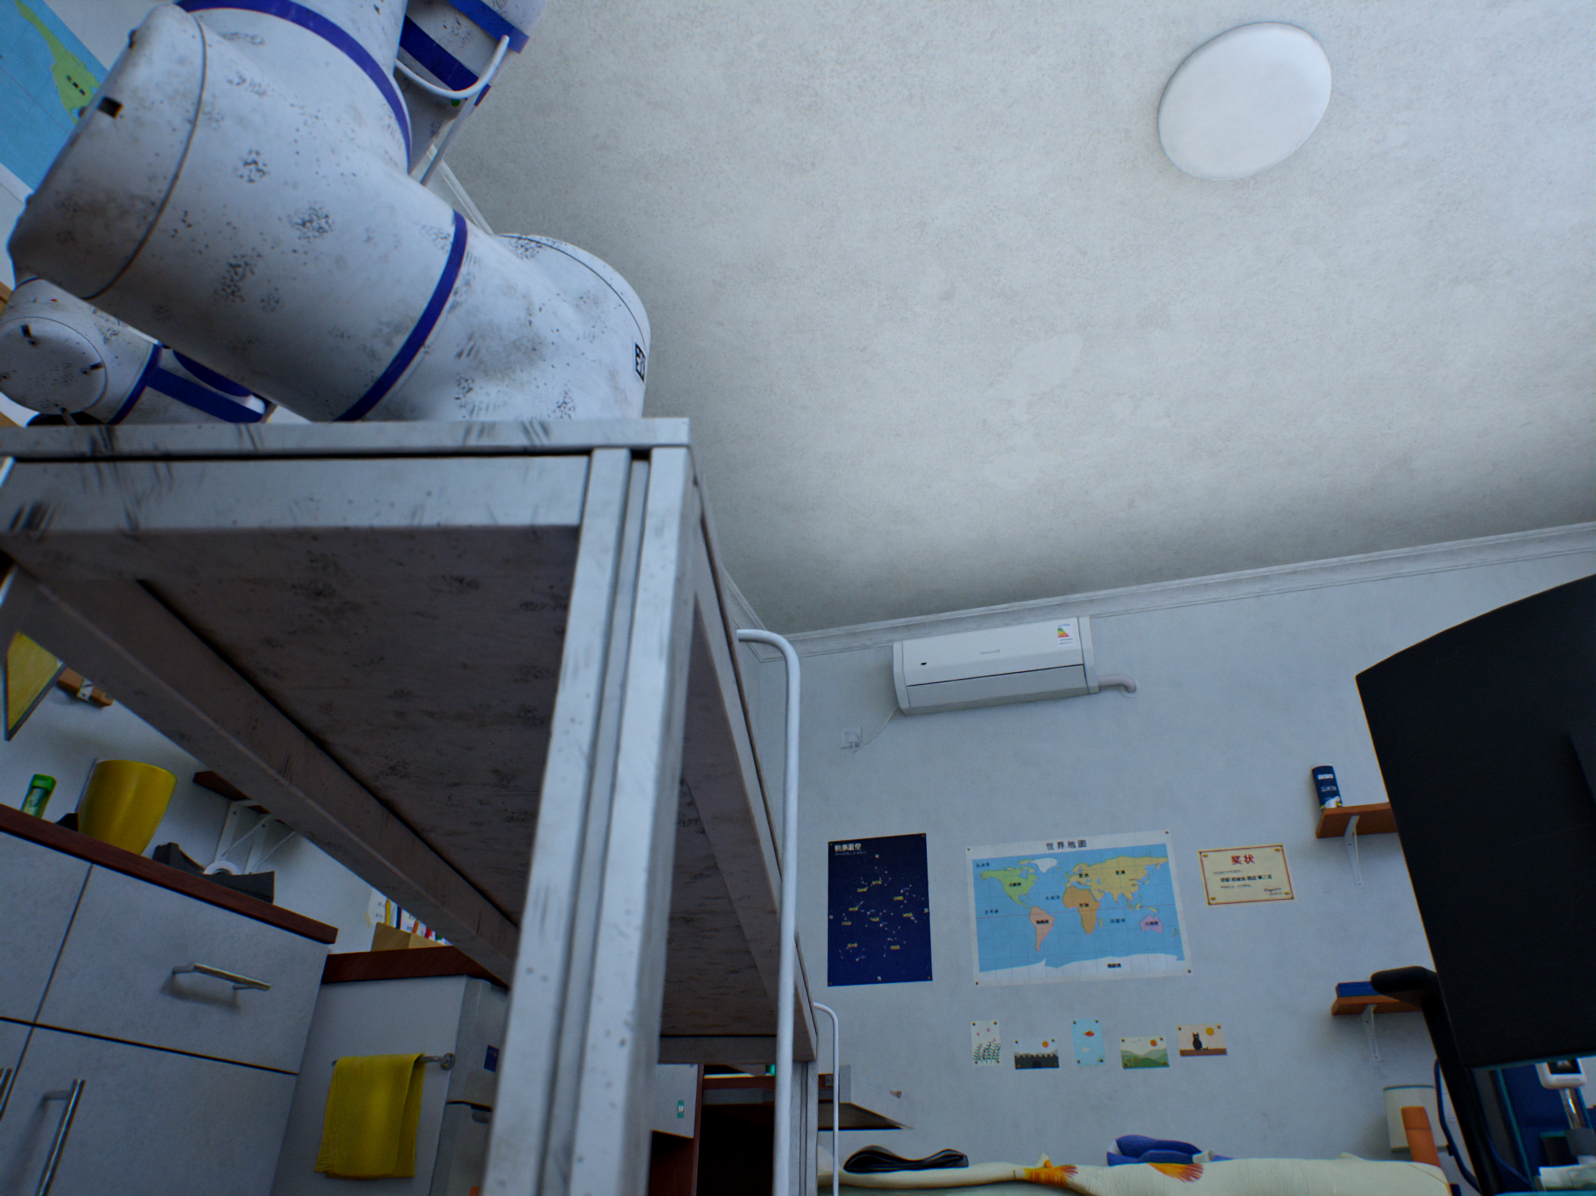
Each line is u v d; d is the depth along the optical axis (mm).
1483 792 926
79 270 531
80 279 537
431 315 604
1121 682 4214
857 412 3475
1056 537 4088
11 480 434
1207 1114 3454
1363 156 2655
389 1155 1333
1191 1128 3447
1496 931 887
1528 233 2857
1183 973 3680
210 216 529
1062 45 2411
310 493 427
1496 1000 874
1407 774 995
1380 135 2605
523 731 674
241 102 536
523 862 907
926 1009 3857
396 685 619
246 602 539
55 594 463
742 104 2537
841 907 4131
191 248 532
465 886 942
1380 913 3605
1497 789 916
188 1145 1248
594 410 666
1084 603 4448
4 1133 1054
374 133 624
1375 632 4089
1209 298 3054
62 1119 1074
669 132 2602
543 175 2707
